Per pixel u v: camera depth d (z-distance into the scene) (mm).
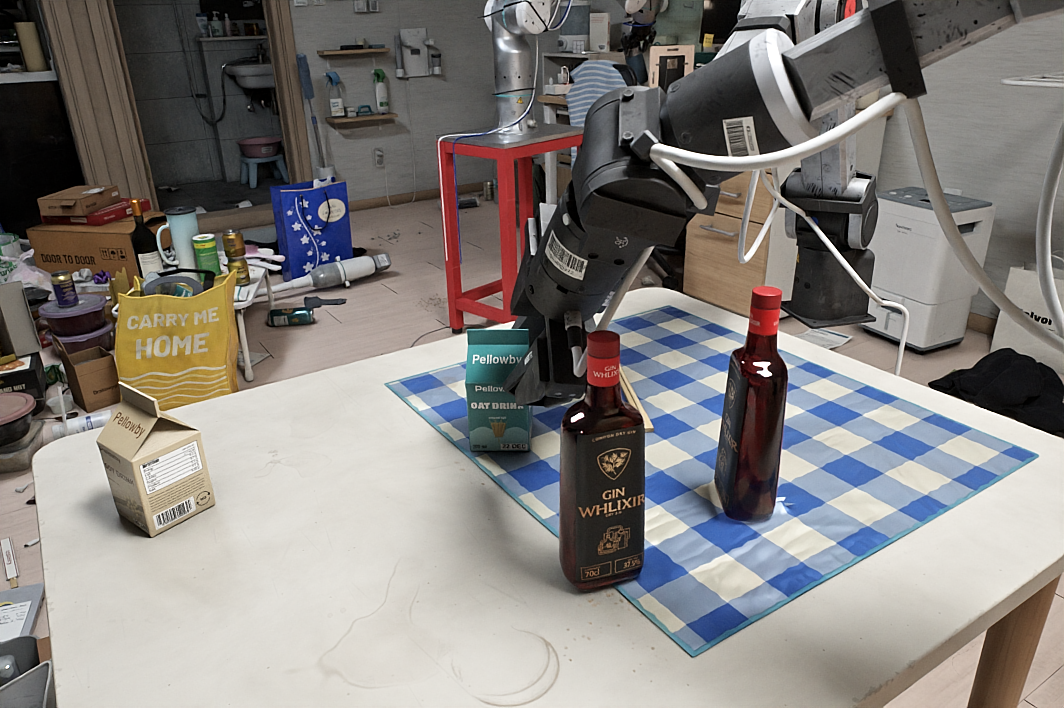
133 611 517
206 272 2316
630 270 481
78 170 4235
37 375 2286
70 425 2169
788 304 1005
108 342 2797
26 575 1666
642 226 412
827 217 908
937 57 331
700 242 2957
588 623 496
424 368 863
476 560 557
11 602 1564
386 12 4463
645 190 398
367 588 532
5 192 4088
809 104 360
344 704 443
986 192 2627
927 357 2569
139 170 4032
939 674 1357
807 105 362
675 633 485
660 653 472
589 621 498
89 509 628
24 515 1872
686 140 386
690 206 434
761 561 545
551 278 497
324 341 2833
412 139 4787
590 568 510
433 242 4034
